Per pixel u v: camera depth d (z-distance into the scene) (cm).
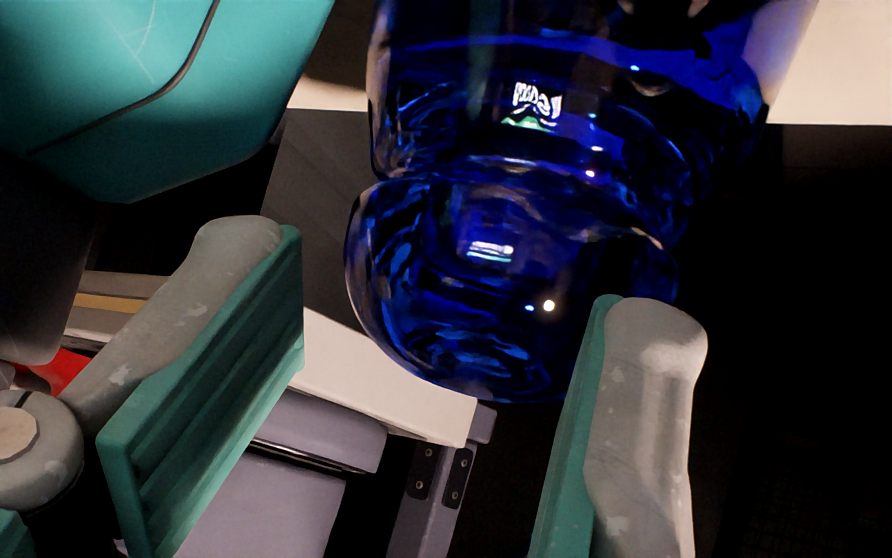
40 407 8.6
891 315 231.2
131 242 45.1
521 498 266.1
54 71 10.8
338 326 33.2
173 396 9.0
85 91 11.2
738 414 287.9
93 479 9.0
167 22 10.6
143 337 9.4
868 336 239.1
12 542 7.7
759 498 280.5
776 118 22.1
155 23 10.5
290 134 140.0
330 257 158.6
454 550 222.5
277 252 10.7
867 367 231.2
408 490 59.1
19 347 13.4
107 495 9.8
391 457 198.1
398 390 36.3
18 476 7.9
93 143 12.3
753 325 291.2
